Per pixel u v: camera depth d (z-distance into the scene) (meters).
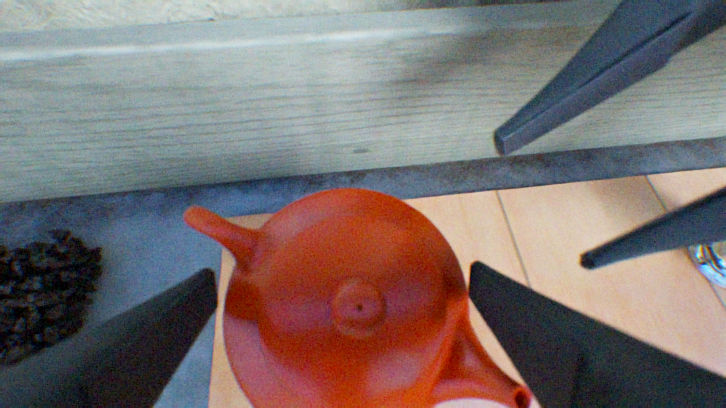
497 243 0.243
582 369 0.063
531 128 0.099
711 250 0.235
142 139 0.207
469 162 0.282
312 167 0.261
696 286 0.231
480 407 0.194
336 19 0.164
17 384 0.053
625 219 0.254
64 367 0.057
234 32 0.158
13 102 0.170
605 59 0.088
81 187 0.247
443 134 0.243
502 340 0.093
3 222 0.245
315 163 0.257
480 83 0.199
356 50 0.167
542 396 0.075
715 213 0.070
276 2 0.220
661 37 0.084
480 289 0.108
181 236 0.245
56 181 0.236
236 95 0.184
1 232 0.243
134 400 0.068
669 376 0.055
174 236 0.245
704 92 0.236
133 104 0.181
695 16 0.083
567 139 0.271
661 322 0.219
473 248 0.240
